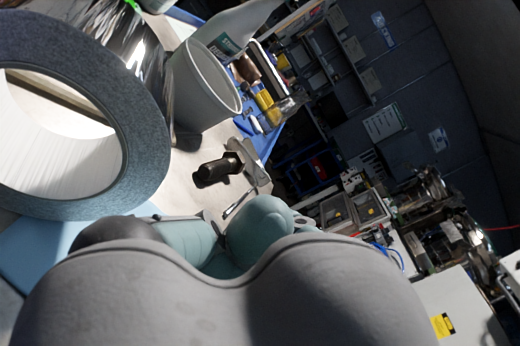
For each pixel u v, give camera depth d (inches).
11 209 5.58
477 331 34.18
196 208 12.24
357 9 143.50
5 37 3.07
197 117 14.20
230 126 21.52
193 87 13.07
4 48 3.18
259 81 49.90
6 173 5.09
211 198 13.78
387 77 153.47
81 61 3.59
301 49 156.99
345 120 161.96
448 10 118.07
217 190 14.72
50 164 5.99
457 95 148.70
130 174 5.39
